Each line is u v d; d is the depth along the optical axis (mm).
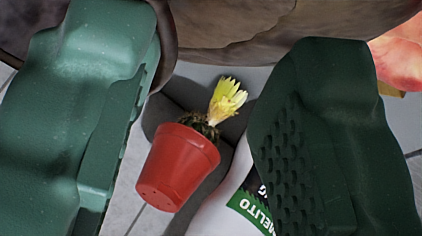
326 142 155
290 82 161
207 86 706
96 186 136
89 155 140
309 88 157
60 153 141
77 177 137
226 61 296
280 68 164
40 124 143
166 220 725
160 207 644
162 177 623
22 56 274
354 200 150
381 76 444
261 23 259
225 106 660
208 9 259
